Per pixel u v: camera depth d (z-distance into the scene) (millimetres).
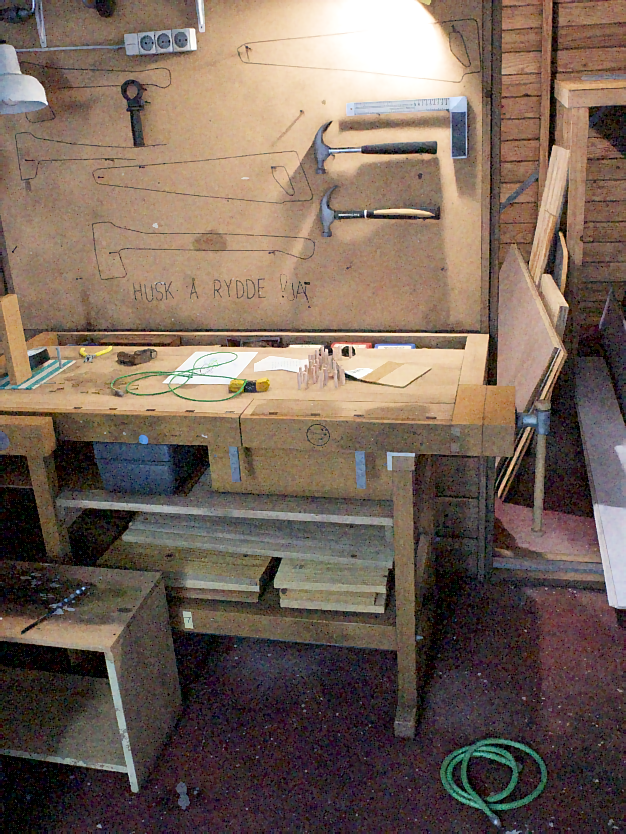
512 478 3057
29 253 2562
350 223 2310
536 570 2613
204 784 1934
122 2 2220
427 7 2063
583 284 5097
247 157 2304
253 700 2192
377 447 1805
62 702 2116
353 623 2025
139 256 2486
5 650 2451
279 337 2428
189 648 2412
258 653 2372
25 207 2508
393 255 2317
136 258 2490
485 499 2529
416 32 2090
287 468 1998
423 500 2155
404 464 1810
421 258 2303
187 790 1920
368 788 1894
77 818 1861
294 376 2079
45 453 1908
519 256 4370
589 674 2200
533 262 4072
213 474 2050
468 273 2290
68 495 2103
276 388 2007
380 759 1974
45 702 2119
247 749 2030
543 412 1797
